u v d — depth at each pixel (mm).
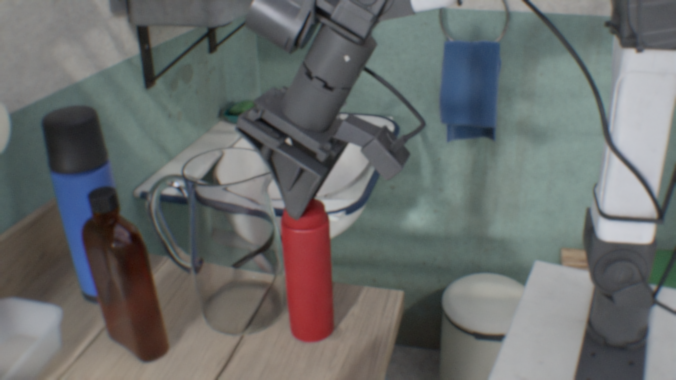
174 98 1157
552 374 569
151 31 1057
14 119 739
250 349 658
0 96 711
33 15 760
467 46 1373
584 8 1337
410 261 1690
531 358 592
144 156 1063
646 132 507
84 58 877
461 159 1540
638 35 457
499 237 1601
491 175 1539
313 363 639
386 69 1495
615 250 544
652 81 486
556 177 1502
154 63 1076
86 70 884
